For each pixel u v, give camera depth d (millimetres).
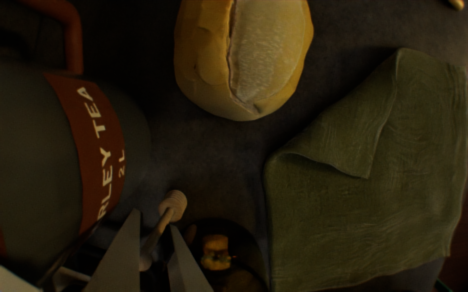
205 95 183
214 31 163
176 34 183
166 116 231
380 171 234
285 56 170
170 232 154
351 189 237
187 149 235
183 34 174
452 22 224
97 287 73
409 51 216
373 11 223
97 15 218
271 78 173
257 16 163
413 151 236
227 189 240
